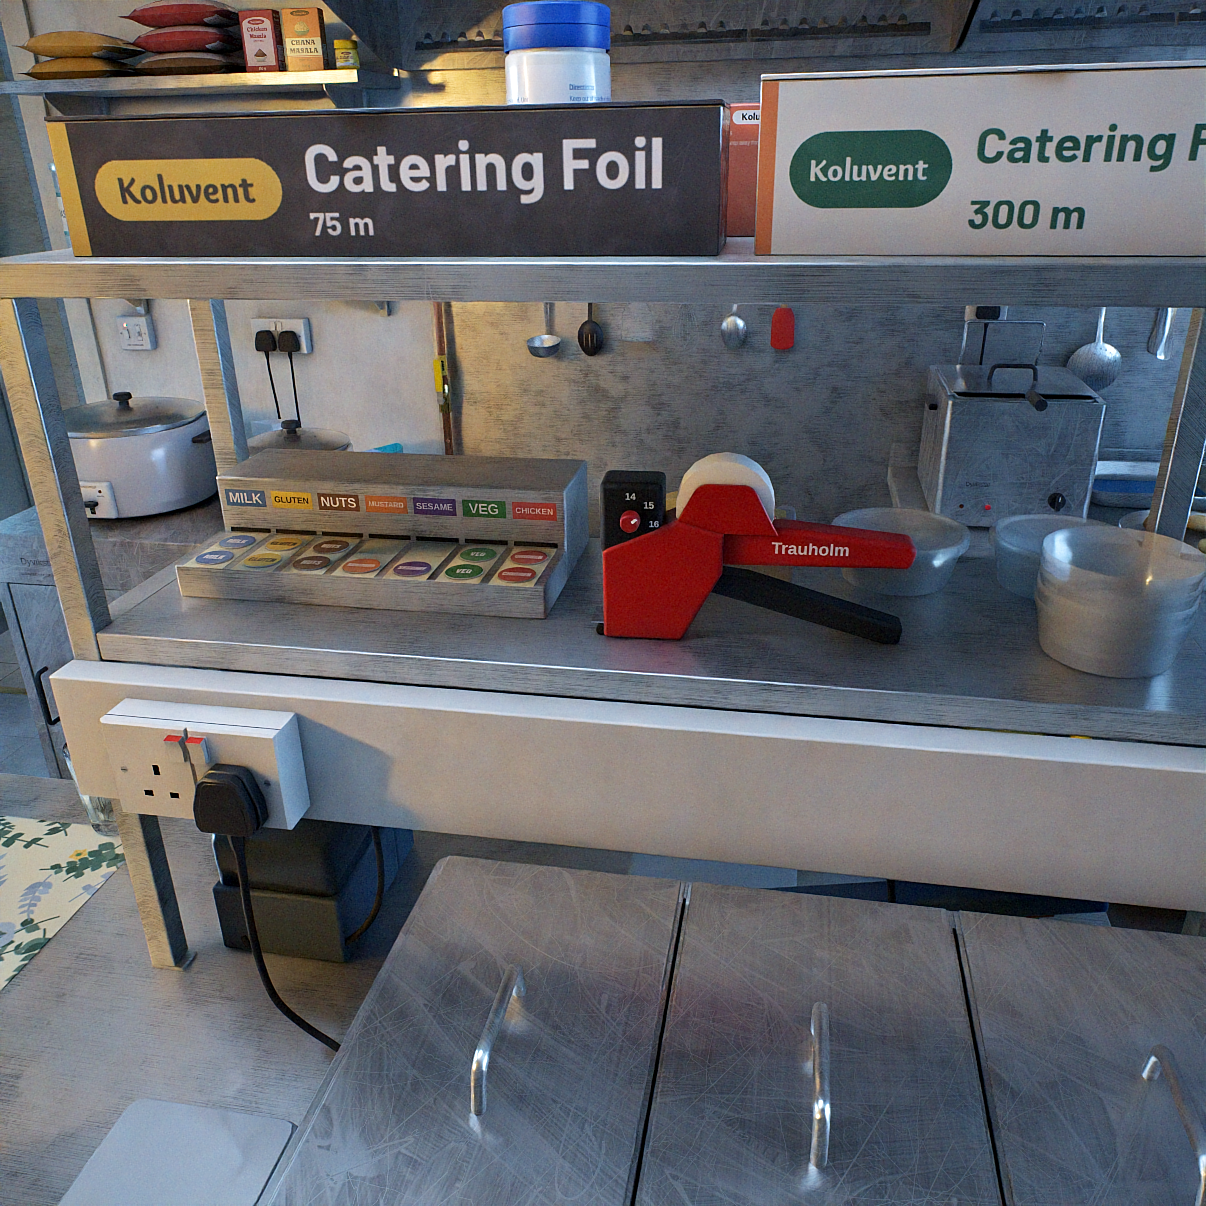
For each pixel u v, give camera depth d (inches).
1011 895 32.27
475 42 88.92
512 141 25.79
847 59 85.79
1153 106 22.96
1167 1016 24.87
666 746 29.03
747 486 29.38
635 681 29.81
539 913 28.61
